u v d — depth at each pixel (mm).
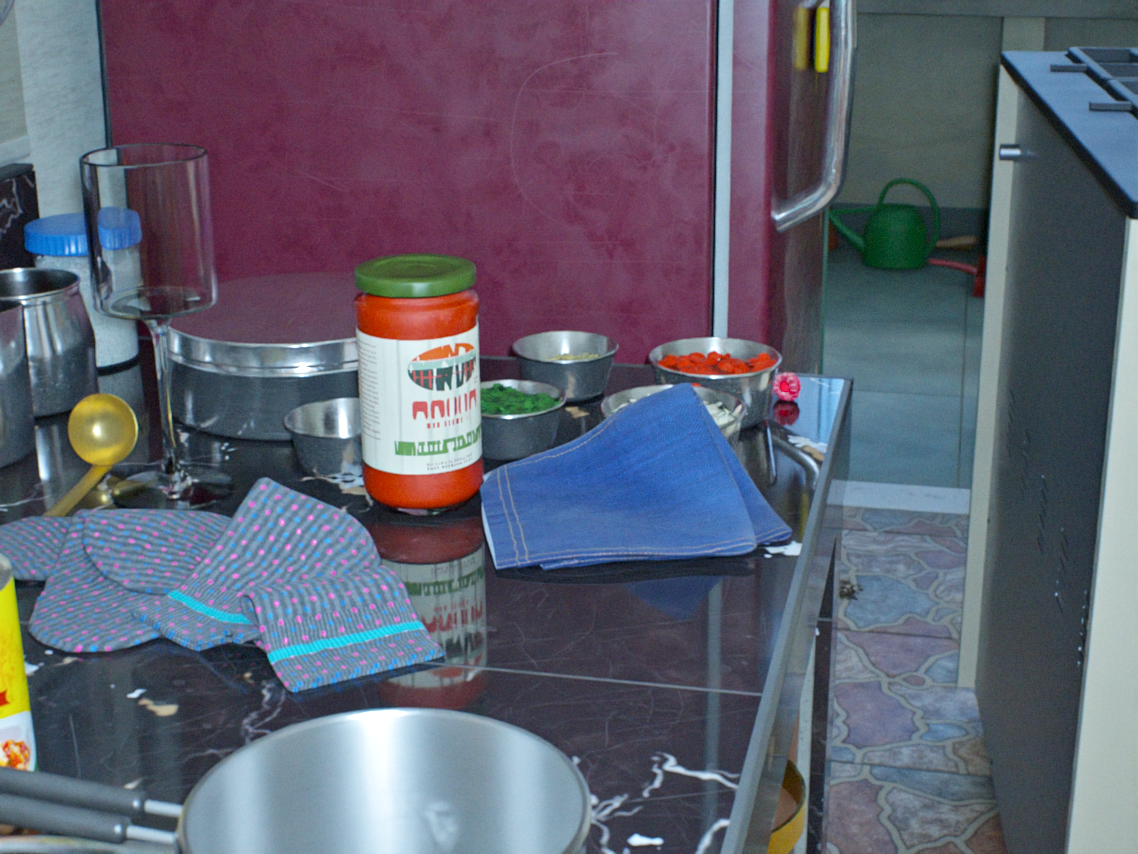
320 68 1419
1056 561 1744
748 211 1379
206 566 944
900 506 3128
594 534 1007
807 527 1041
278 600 885
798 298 1541
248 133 1451
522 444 1143
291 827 651
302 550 950
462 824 665
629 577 975
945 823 2146
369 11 1394
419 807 666
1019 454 2037
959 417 3596
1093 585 1403
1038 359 1910
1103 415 1515
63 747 800
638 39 1354
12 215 1375
